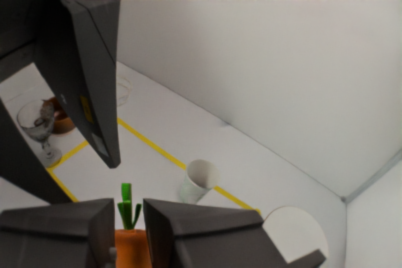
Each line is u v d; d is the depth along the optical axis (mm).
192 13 600
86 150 500
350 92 487
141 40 756
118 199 440
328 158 636
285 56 543
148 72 831
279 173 671
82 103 83
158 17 663
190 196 456
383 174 515
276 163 703
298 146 679
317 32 452
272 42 539
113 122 97
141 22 706
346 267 438
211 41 631
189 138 658
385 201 444
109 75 82
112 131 99
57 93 93
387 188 464
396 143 458
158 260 66
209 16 582
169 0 604
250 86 655
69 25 54
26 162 54
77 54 62
